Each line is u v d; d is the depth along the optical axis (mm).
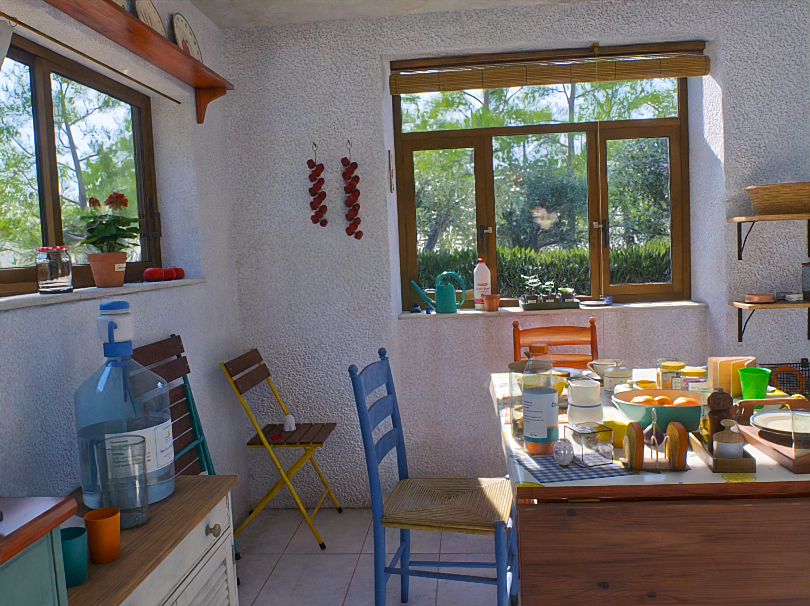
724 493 1318
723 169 3041
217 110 3099
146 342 2327
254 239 3249
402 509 2075
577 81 3131
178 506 1689
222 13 2972
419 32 3099
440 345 3450
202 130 2908
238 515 3165
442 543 2858
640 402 1715
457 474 3499
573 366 2952
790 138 2997
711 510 1292
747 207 3039
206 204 2927
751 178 3026
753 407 1722
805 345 3066
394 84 3176
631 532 1309
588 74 3106
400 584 2520
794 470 1336
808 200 2725
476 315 3394
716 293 3191
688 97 3460
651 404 1708
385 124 3245
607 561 1318
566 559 1325
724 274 3082
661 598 1315
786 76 2977
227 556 1866
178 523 1579
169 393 2346
